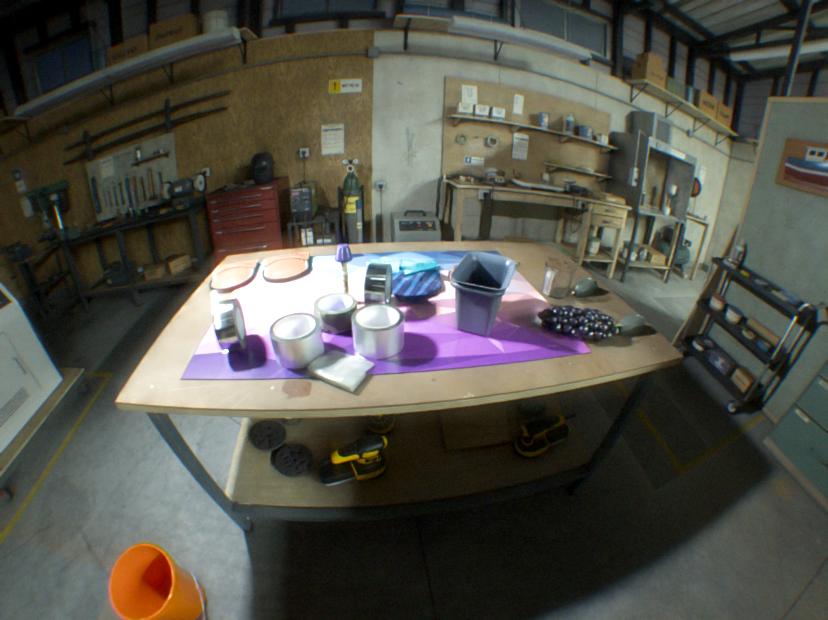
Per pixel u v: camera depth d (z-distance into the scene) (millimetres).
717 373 1494
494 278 852
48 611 388
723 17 1418
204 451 1248
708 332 1920
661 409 1504
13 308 861
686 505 941
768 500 793
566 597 739
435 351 709
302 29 1962
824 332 874
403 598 796
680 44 2092
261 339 725
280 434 1147
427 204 3051
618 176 2851
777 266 1194
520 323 814
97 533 708
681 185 2699
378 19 2021
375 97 2409
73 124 1668
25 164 1648
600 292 1007
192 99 2026
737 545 683
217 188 2588
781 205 1083
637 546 848
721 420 1335
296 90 2244
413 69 2294
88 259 2532
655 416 1464
